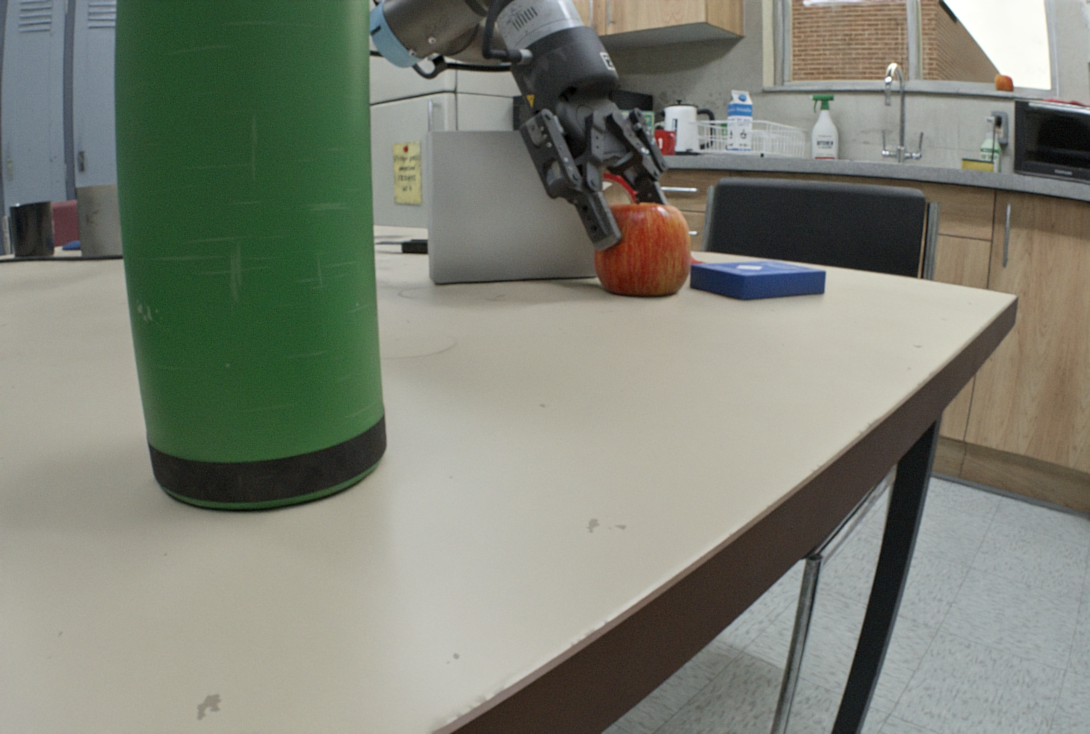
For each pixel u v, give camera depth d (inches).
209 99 5.97
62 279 27.72
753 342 14.75
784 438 9.28
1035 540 58.58
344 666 4.86
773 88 99.75
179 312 6.53
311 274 6.88
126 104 6.16
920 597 52.15
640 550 6.53
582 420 10.08
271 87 6.16
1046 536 59.00
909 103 85.90
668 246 19.36
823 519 8.61
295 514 7.21
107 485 7.69
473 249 22.43
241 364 6.72
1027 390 63.65
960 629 47.12
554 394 11.28
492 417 10.23
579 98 19.90
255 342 6.71
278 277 6.66
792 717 40.52
